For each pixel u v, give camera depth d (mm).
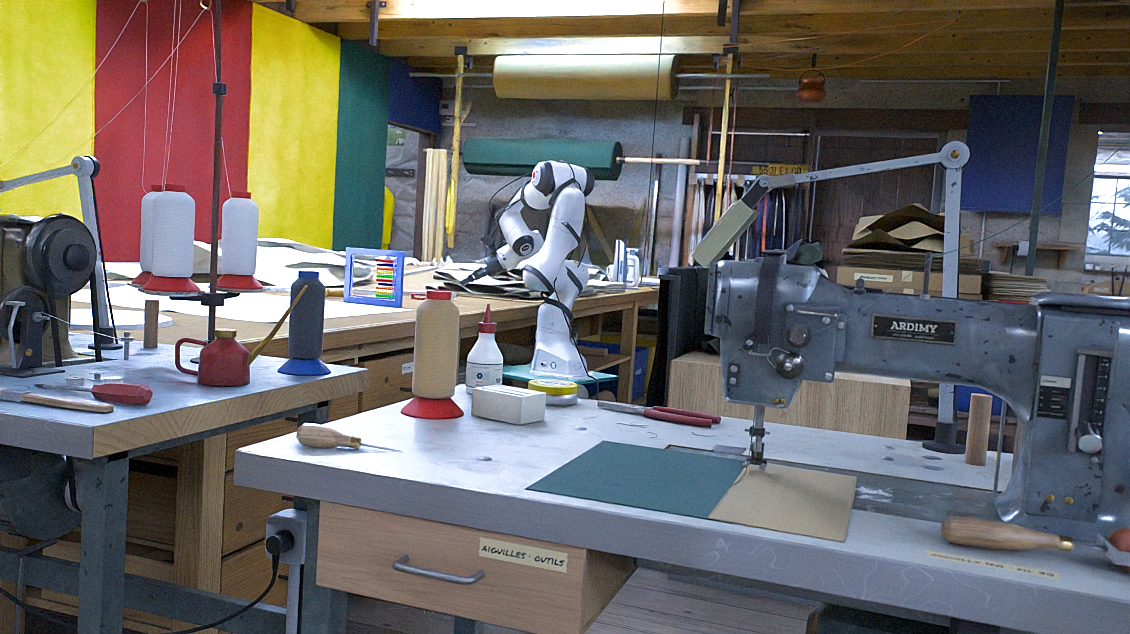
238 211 1726
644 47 7753
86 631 1260
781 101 8549
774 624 2729
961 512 1012
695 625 2682
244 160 6887
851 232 8593
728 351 1084
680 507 952
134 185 5940
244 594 2156
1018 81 7894
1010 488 1038
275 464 1055
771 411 2876
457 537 990
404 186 9920
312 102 7618
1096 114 7712
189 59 6287
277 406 1486
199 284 3285
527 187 3290
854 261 5474
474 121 9599
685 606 2817
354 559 1035
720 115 8741
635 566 1164
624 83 7615
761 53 7459
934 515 992
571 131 9252
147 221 1677
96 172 1790
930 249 5020
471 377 1525
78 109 5493
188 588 1820
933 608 826
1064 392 954
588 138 9195
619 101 9066
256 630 1751
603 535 926
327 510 1043
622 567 1102
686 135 8867
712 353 3227
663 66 7483
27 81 5155
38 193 5284
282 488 1054
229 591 2105
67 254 1550
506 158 8152
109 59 5680
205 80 6436
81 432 1149
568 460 1125
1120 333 942
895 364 1026
